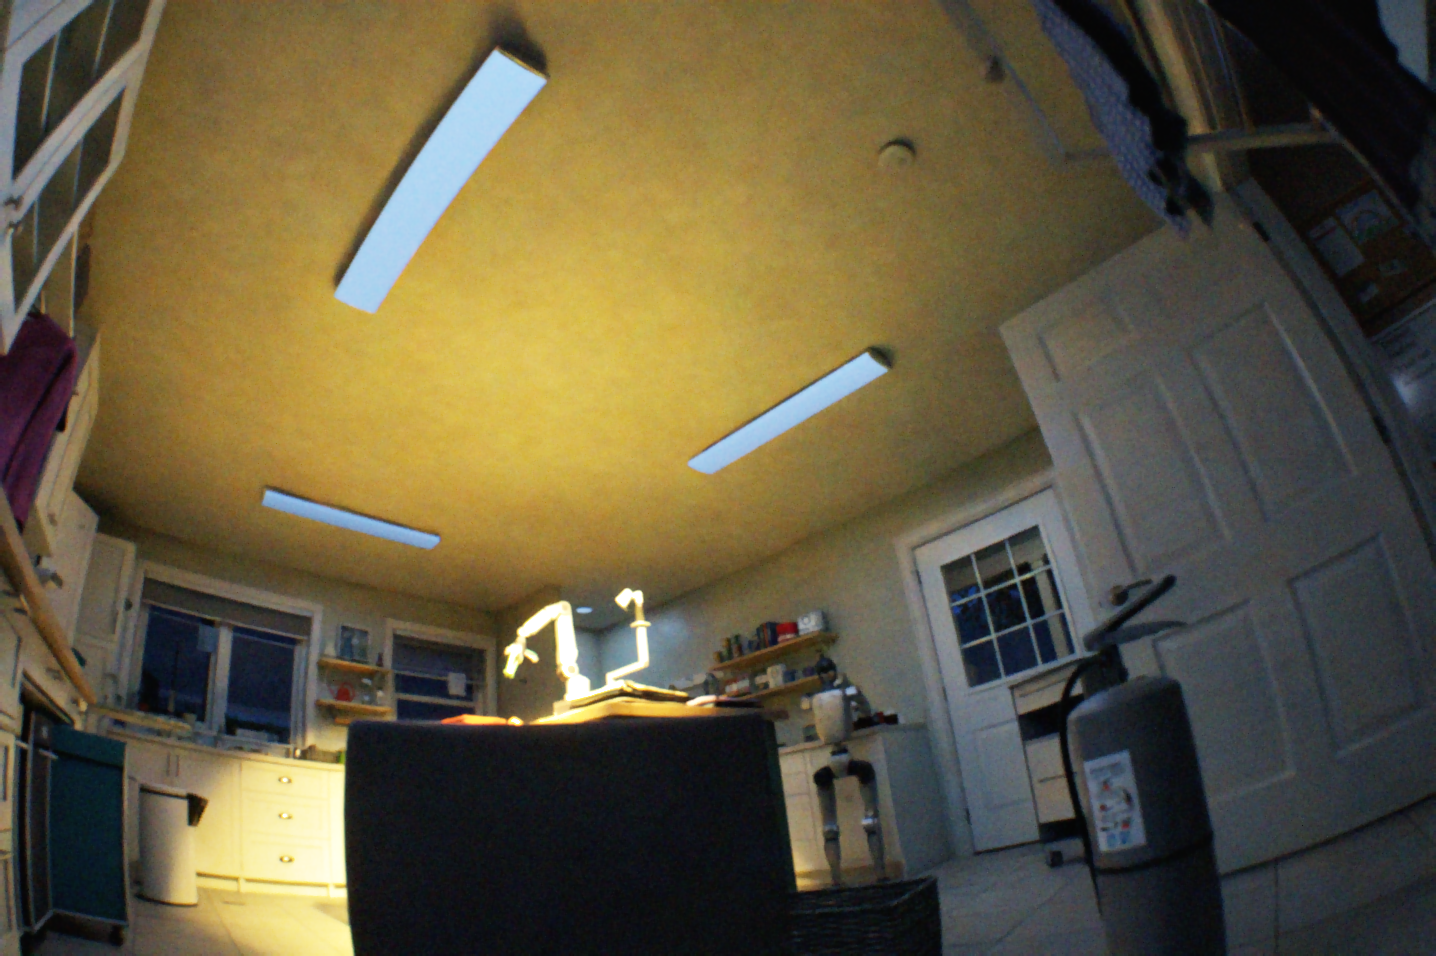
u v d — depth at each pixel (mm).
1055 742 2442
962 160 2138
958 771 3611
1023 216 2387
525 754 952
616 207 2205
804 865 3522
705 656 5399
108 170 1278
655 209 2236
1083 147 2075
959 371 3305
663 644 5796
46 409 1121
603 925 840
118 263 1877
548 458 3594
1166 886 686
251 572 4263
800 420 3429
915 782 3518
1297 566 1376
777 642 4784
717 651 5029
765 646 4772
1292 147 1711
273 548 4204
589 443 3512
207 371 2535
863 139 2046
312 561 4458
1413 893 528
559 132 1904
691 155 2051
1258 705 1358
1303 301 1481
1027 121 839
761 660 4896
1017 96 796
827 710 3431
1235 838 1269
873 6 1609
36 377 1113
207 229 1894
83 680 1492
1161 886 690
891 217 2367
